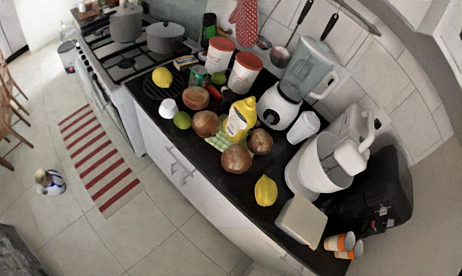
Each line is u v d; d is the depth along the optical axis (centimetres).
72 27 208.7
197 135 56.9
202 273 93.7
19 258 36.0
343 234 35.1
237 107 47.9
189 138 55.6
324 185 38.3
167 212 117.0
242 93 72.6
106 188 114.6
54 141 121.2
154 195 122.3
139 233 102.5
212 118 54.8
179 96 65.2
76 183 108.8
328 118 66.8
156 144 87.6
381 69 36.8
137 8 70.5
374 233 32.4
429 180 20.0
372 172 38.2
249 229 60.4
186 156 53.1
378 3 16.7
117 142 139.7
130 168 129.4
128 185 121.1
